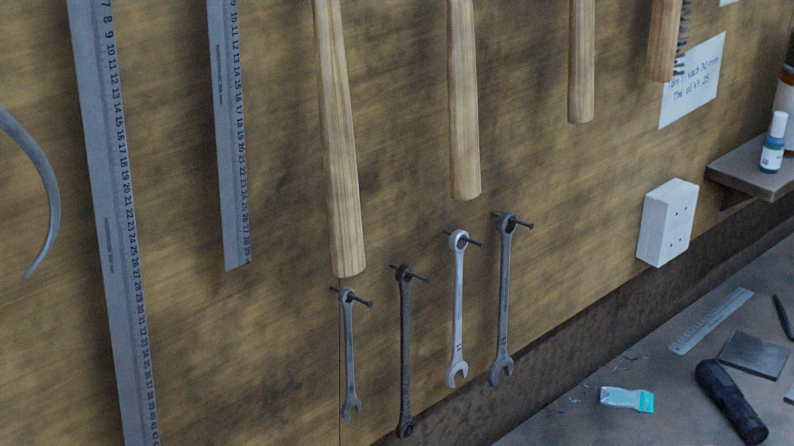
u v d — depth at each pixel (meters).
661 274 1.557
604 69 1.174
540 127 1.126
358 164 0.943
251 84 0.821
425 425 1.249
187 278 0.848
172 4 0.743
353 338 1.032
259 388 0.960
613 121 1.229
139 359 0.810
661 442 1.347
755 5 1.375
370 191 0.968
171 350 0.865
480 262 1.141
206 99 0.795
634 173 1.311
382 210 0.991
